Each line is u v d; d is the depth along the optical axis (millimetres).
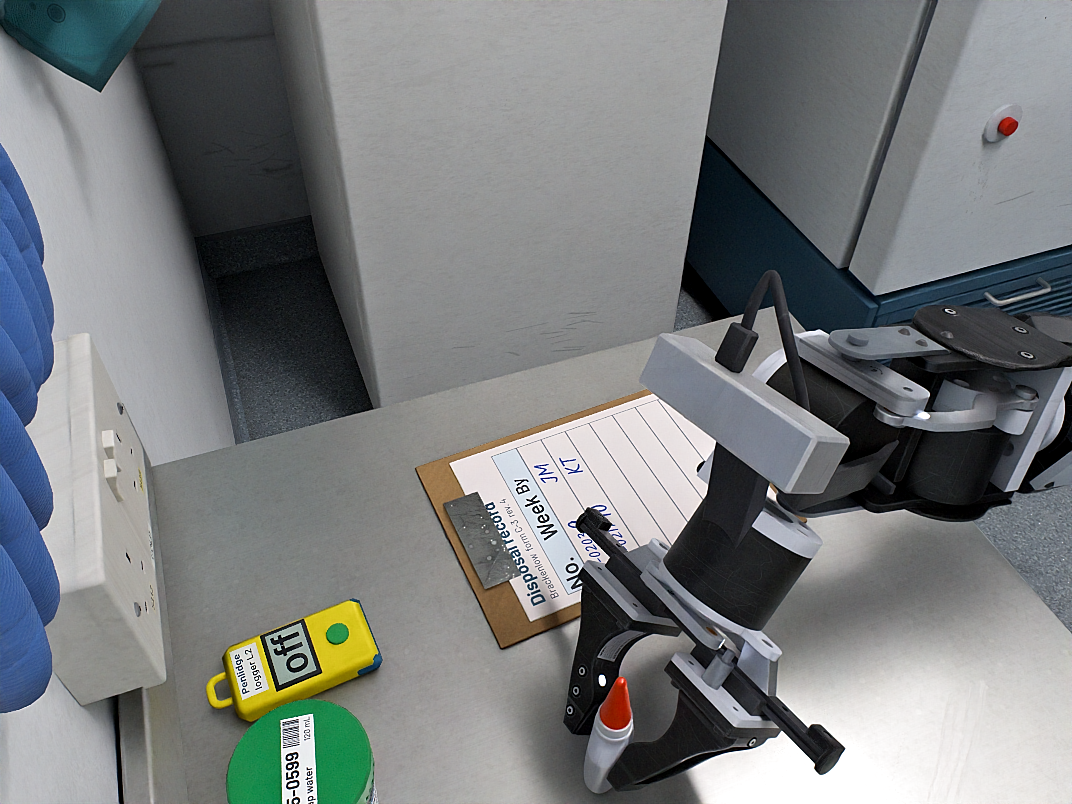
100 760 387
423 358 1625
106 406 417
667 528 566
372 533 564
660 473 596
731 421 351
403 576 542
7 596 240
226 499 580
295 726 402
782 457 333
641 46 1350
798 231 1652
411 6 1181
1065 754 475
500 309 1612
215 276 2155
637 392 650
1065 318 470
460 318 1591
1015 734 482
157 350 922
